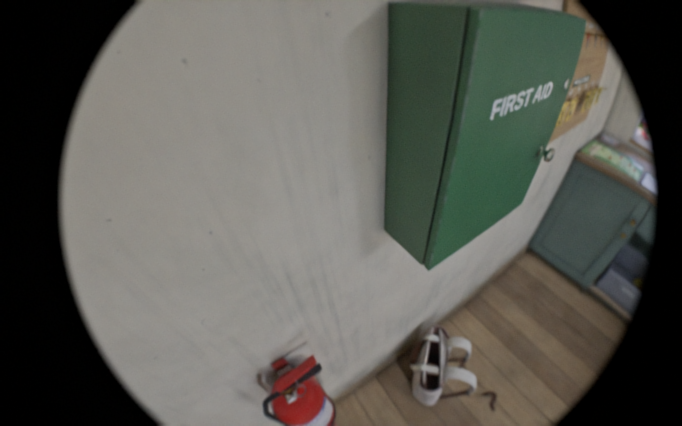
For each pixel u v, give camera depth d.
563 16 0.324
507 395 1.255
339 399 1.309
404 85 0.377
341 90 0.371
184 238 0.355
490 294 1.732
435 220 0.447
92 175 0.246
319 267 0.572
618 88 1.343
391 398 1.305
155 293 0.371
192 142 0.296
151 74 0.236
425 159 0.405
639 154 1.358
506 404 1.221
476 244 1.131
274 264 0.487
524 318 1.578
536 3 0.501
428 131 0.375
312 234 0.501
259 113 0.324
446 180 0.385
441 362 1.117
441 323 1.607
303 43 0.306
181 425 0.624
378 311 0.907
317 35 0.310
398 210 0.537
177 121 0.275
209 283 0.423
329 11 0.301
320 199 0.463
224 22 0.248
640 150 1.358
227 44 0.262
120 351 0.381
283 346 0.674
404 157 0.448
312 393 0.637
